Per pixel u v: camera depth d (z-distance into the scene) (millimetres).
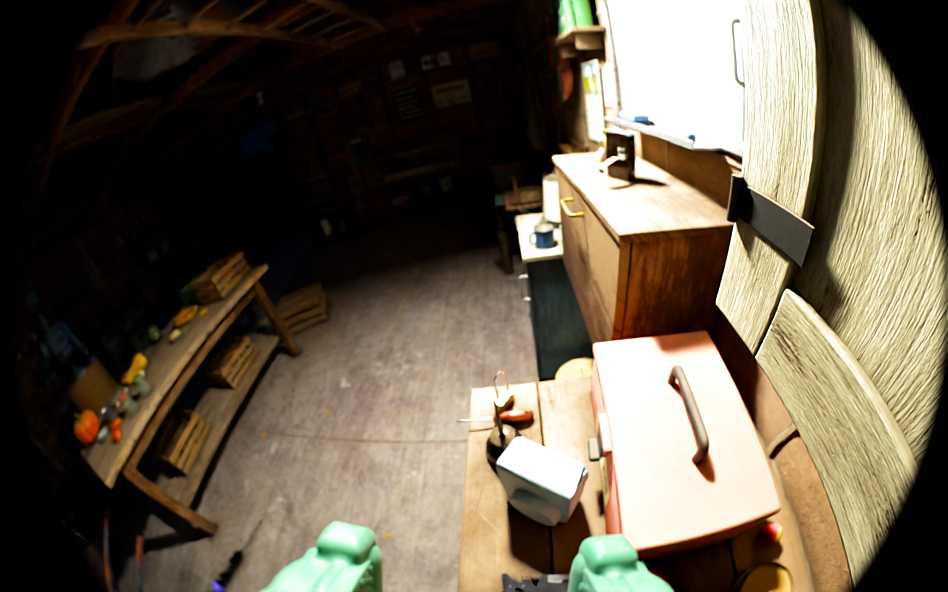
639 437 350
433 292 2651
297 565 54
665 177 647
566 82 1187
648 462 319
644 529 255
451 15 2982
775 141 106
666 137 514
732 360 504
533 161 2638
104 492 1104
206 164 4140
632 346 475
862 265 67
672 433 339
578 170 777
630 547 64
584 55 1014
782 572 180
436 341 2142
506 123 3864
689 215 469
